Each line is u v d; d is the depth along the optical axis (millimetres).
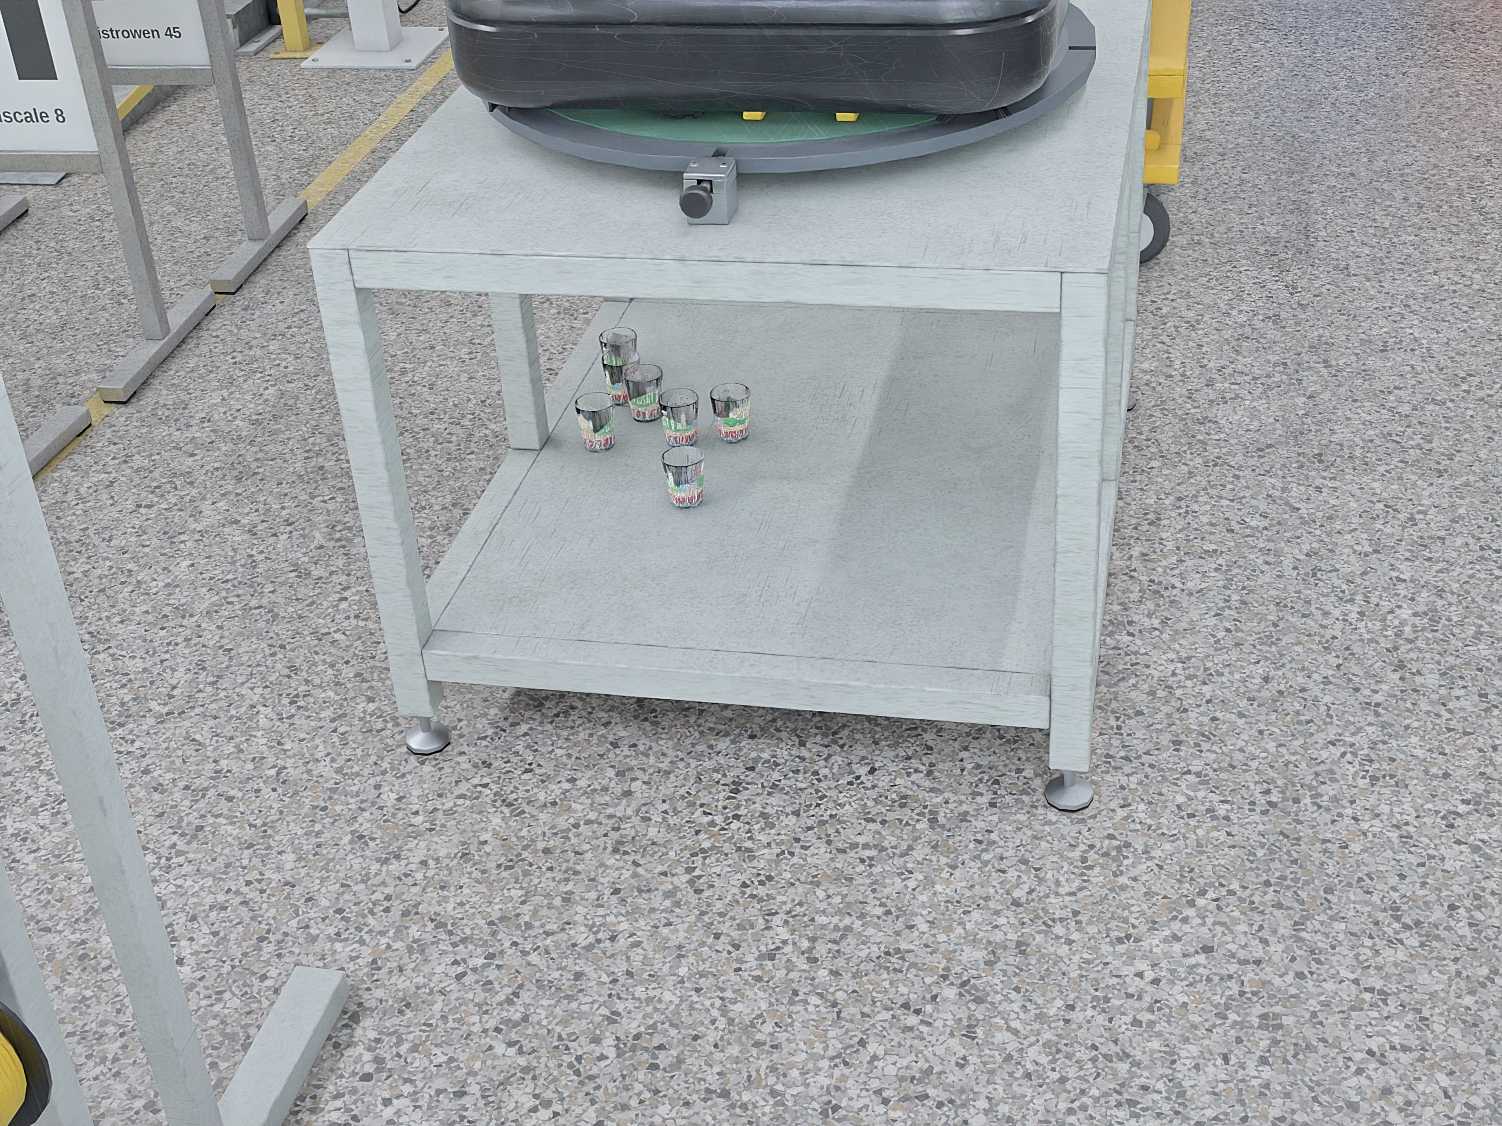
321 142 3827
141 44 3208
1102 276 1705
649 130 1920
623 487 2357
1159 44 2992
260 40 4358
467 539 2278
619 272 1801
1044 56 1851
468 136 2072
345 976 1851
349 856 2034
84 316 3208
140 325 3165
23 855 2068
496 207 1902
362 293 1889
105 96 2840
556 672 2071
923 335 2650
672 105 1893
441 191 1946
